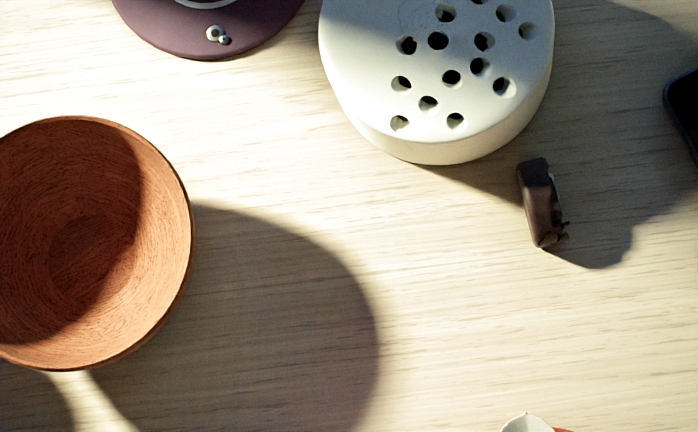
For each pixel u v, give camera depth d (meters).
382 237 0.770
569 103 0.774
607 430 0.741
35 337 0.752
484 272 0.762
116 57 0.803
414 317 0.761
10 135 0.744
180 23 0.799
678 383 0.742
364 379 0.757
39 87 0.804
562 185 0.766
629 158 0.766
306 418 0.756
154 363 0.769
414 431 0.750
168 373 0.768
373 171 0.777
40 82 0.805
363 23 0.744
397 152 0.764
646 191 0.762
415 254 0.767
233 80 0.794
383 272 0.767
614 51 0.777
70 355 0.742
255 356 0.765
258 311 0.769
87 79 0.802
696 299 0.749
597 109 0.772
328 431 0.754
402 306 0.763
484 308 0.758
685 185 0.760
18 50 0.809
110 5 0.809
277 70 0.793
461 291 0.761
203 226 0.781
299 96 0.789
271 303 0.769
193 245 0.725
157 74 0.799
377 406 0.754
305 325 0.765
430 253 0.766
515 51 0.734
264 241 0.776
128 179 0.768
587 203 0.763
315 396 0.758
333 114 0.785
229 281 0.774
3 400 0.773
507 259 0.762
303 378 0.760
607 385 0.745
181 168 0.788
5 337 0.742
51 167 0.769
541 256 0.761
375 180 0.776
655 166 0.764
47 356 0.739
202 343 0.769
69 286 0.773
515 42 0.735
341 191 0.777
